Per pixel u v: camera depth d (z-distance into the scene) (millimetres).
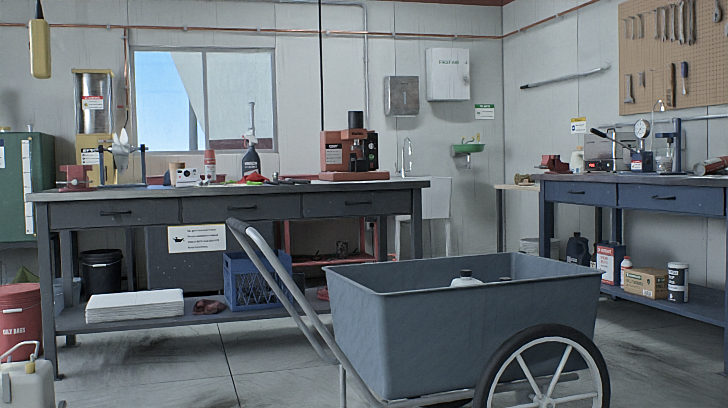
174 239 4857
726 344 2929
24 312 3411
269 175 5647
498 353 1935
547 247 4407
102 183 3558
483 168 6186
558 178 4122
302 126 5704
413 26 5932
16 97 5081
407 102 5811
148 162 5374
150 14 5321
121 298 3531
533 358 2084
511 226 6159
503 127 6221
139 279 5399
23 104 5097
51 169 4925
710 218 3831
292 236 5727
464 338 1986
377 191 3500
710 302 3418
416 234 3571
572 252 4304
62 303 4376
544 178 4279
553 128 5410
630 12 4396
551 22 5369
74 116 5203
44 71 1912
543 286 2058
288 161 5686
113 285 4989
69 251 3677
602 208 4823
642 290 3618
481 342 2009
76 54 5184
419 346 1937
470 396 1996
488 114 6170
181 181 3320
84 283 4983
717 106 3745
